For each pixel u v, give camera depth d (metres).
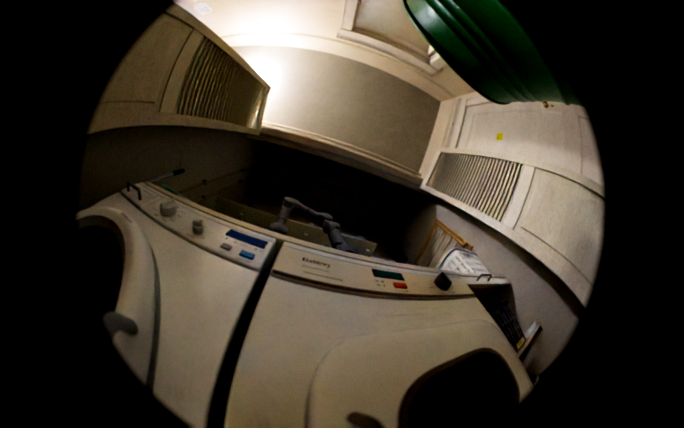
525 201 0.486
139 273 0.083
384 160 2.146
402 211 2.232
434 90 1.643
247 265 0.256
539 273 0.363
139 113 0.167
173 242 0.204
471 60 0.202
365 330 0.212
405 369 0.122
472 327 0.193
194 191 0.889
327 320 0.214
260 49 1.435
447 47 0.222
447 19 0.133
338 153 1.459
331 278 0.304
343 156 1.452
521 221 0.492
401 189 2.298
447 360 0.130
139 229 0.131
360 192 2.279
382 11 1.229
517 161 0.558
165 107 0.286
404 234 2.016
